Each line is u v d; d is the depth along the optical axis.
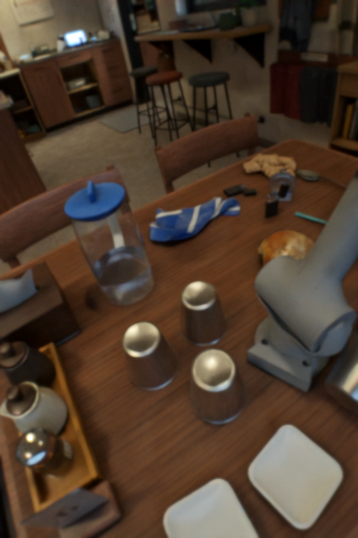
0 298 0.435
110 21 3.718
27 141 3.812
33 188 1.880
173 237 0.597
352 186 0.273
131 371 0.390
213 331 0.422
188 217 0.652
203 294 0.409
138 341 0.369
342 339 0.296
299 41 1.624
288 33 1.685
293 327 0.320
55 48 3.874
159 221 0.643
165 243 0.626
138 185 2.377
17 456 0.281
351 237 0.277
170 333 0.460
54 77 3.624
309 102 1.847
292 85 1.897
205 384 0.314
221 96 2.700
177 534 0.266
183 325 0.437
